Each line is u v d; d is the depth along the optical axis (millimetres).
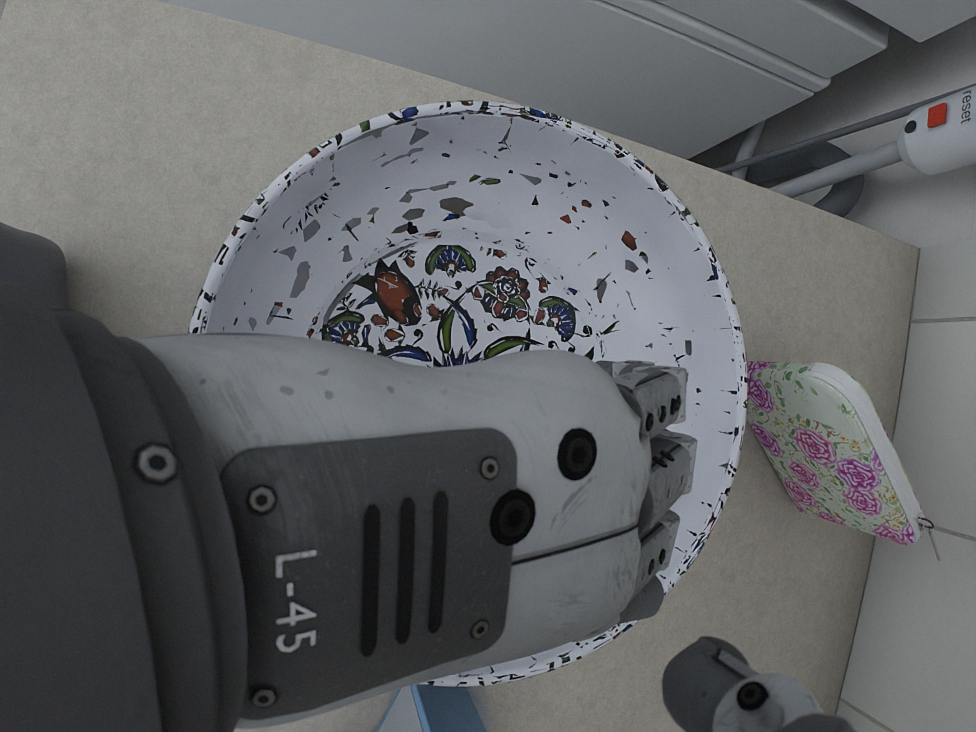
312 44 298
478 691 336
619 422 96
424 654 78
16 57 257
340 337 305
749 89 487
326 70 300
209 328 222
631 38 450
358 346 308
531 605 89
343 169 254
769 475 390
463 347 324
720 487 285
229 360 69
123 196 275
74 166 268
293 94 296
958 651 343
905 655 377
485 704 337
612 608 102
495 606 83
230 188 289
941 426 387
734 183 374
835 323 402
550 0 422
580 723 356
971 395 369
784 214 387
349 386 75
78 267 270
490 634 84
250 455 63
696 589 376
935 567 371
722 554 381
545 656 264
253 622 62
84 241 271
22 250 215
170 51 278
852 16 382
